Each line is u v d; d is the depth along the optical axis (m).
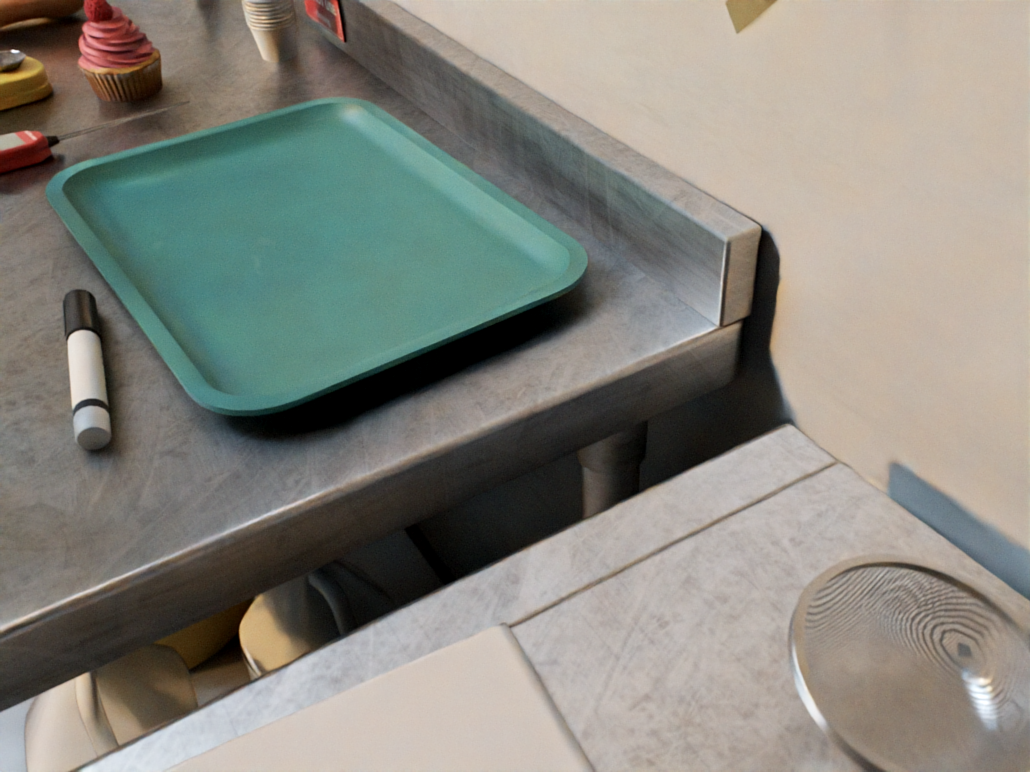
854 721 0.391
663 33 0.596
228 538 0.492
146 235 0.717
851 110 0.495
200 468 0.530
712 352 0.607
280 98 0.901
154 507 0.509
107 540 0.494
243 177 0.780
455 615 0.446
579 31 0.671
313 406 0.565
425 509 0.550
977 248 0.461
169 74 0.952
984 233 0.455
